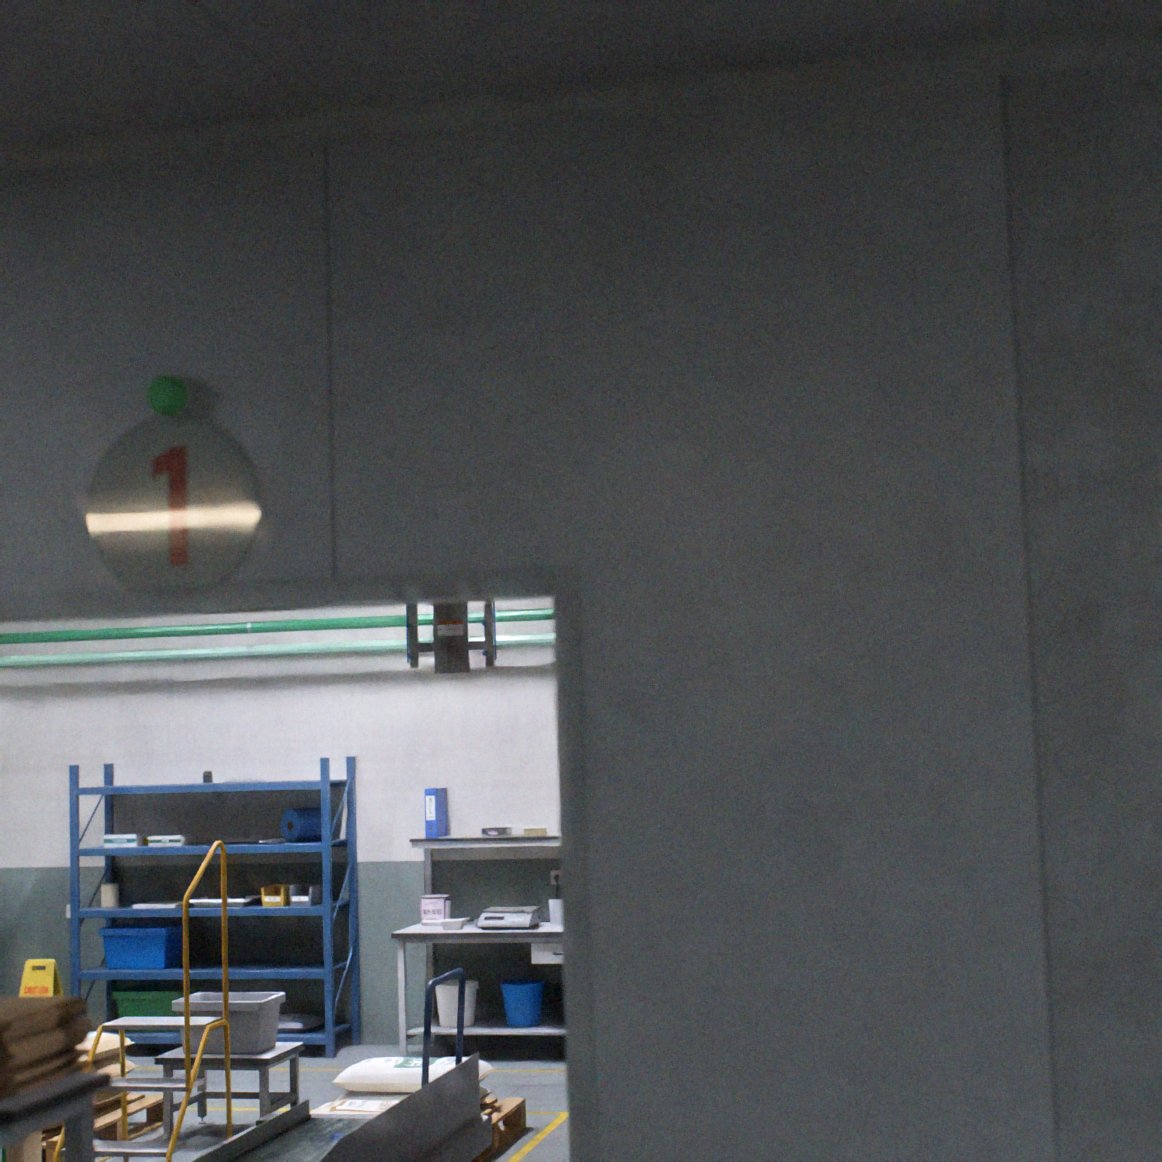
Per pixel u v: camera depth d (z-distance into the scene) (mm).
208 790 12400
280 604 3417
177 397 3449
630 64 3234
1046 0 3006
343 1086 9410
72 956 12515
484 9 2973
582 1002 3244
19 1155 8697
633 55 3192
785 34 3118
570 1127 3233
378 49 3129
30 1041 3198
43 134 3504
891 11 3032
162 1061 9683
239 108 3395
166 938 12507
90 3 2902
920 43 3177
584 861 3262
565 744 3284
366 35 3066
